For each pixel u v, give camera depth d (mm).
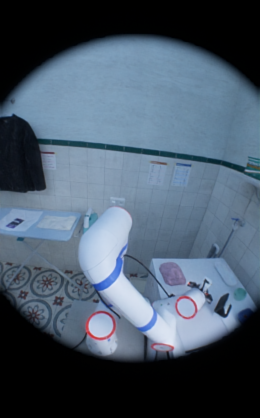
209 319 598
